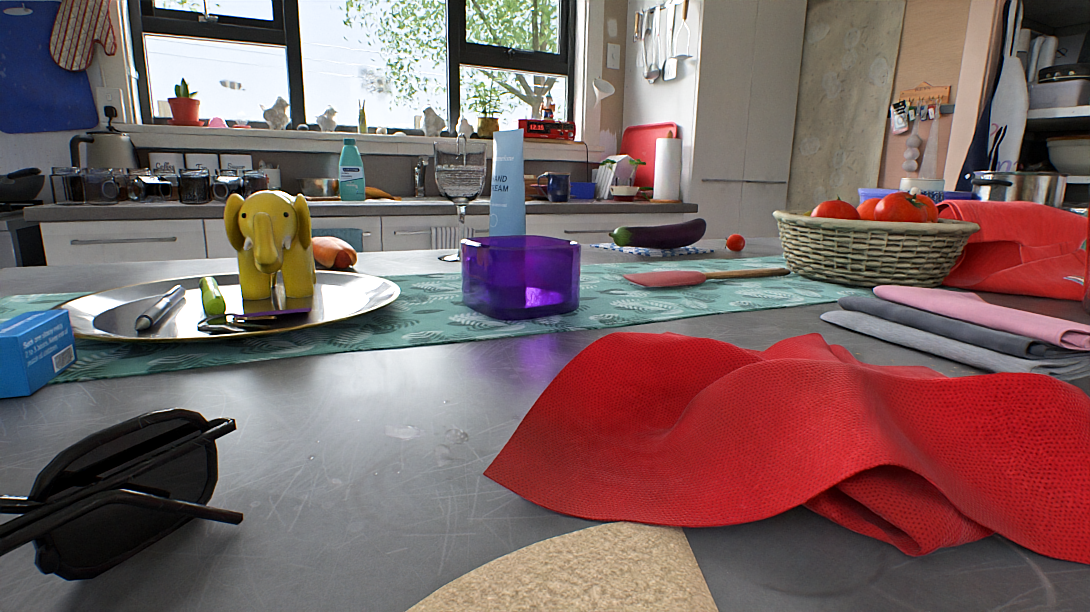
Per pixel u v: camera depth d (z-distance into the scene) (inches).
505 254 23.93
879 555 7.25
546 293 23.19
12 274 24.99
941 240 24.09
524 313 19.73
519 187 23.18
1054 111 71.97
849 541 7.53
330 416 11.09
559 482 8.69
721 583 6.71
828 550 7.34
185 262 29.22
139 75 78.42
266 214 17.65
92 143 70.37
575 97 108.76
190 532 7.38
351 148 75.62
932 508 7.15
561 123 104.01
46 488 5.90
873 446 7.29
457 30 96.81
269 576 6.63
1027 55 77.20
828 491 8.02
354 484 8.68
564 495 8.37
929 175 81.63
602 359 11.08
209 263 29.05
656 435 10.45
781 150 102.58
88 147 70.64
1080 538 7.18
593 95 106.75
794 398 8.91
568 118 109.81
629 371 10.93
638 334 11.37
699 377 10.71
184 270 26.87
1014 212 27.25
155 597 6.21
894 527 7.66
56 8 70.00
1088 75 69.99
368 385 12.77
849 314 18.75
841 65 93.74
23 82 70.06
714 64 91.77
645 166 103.92
